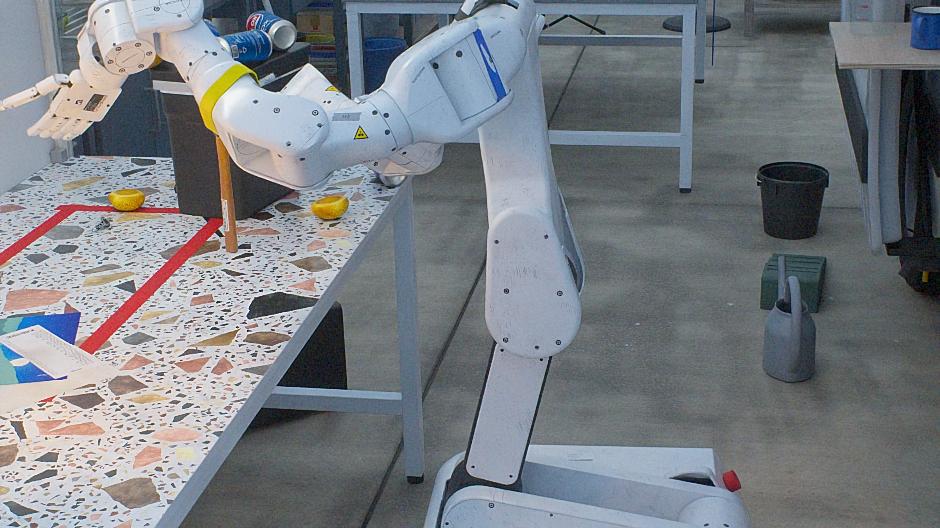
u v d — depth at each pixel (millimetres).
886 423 3790
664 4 5351
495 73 2176
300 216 3009
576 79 7302
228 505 3494
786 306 4137
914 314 4444
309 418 3908
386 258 5020
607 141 5565
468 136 5651
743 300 4584
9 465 2046
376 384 4092
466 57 2147
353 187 3180
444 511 2617
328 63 6460
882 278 4723
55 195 3187
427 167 2698
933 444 3677
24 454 2075
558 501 2613
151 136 4285
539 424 3839
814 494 3465
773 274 4492
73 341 2439
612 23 8532
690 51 5394
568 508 2597
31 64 3311
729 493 2741
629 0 5357
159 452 2069
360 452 3723
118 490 1971
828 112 6600
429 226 5314
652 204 5474
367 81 6943
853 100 3918
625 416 3868
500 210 2413
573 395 3993
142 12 2171
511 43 2234
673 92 7010
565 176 5825
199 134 2946
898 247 3760
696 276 4784
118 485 1984
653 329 4394
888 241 3734
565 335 2452
